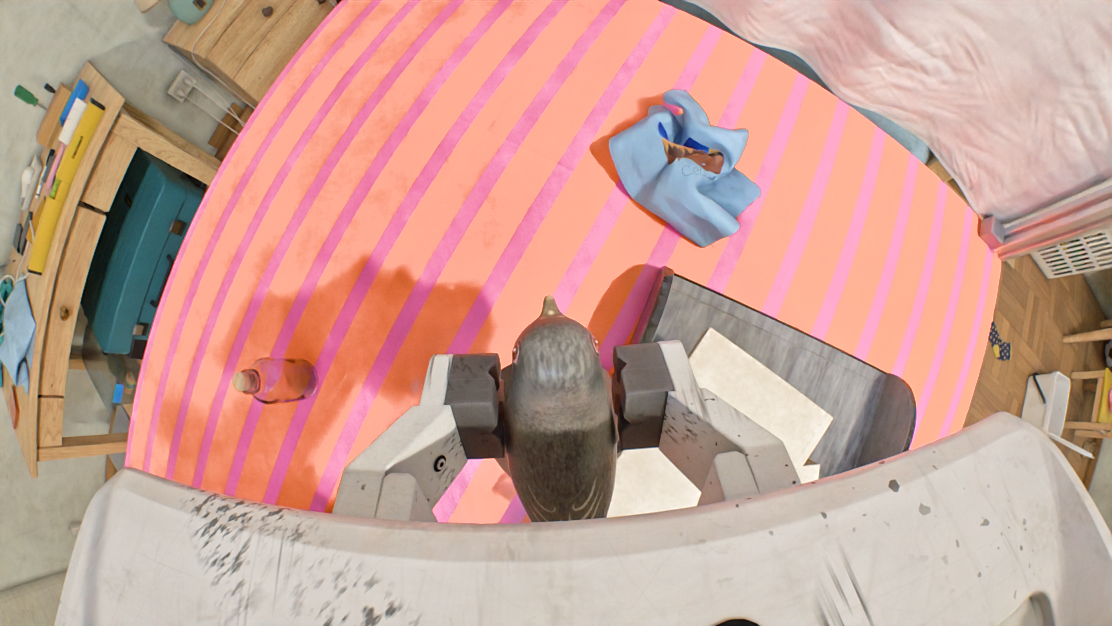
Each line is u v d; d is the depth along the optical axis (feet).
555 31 1.370
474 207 1.286
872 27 0.967
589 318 1.240
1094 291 3.654
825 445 1.153
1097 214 0.613
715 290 1.246
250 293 1.262
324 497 1.172
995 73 0.772
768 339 1.199
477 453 0.298
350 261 1.270
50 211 1.240
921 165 1.300
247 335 1.243
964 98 0.970
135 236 2.440
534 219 1.279
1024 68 0.652
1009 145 0.924
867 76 1.153
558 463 0.279
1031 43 0.556
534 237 1.272
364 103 1.345
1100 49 0.319
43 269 1.296
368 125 1.332
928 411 1.180
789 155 1.301
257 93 3.226
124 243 2.437
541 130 1.316
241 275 1.271
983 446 0.168
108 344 2.320
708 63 1.349
